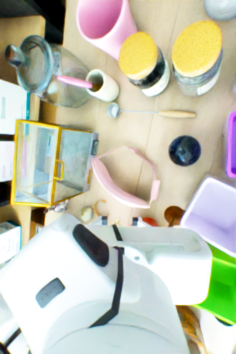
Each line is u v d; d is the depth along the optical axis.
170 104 0.452
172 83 0.443
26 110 0.591
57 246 0.105
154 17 0.442
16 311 0.110
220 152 0.418
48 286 0.103
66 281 0.102
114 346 0.078
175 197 0.477
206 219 0.437
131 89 0.491
